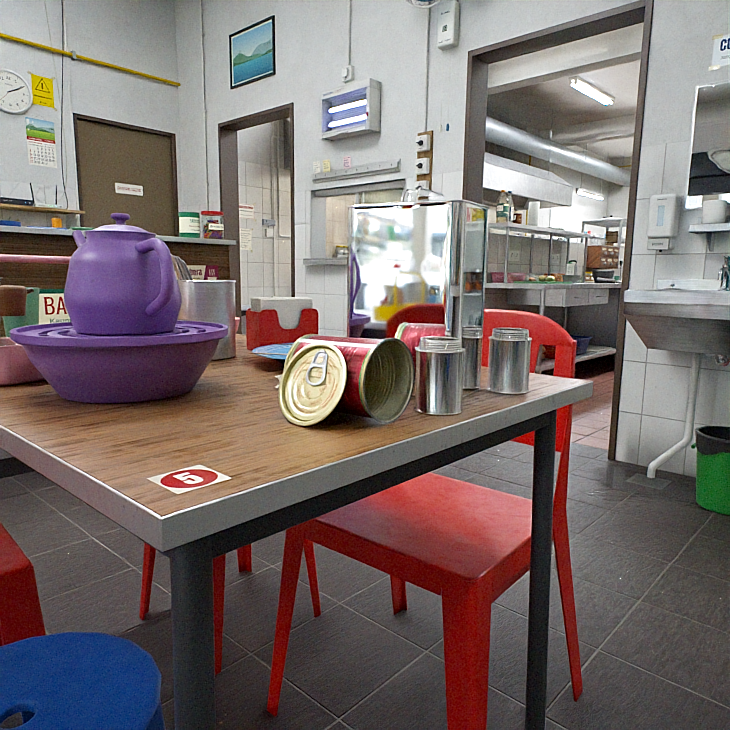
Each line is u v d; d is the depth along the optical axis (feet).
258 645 4.700
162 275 2.164
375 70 12.116
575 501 7.798
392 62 11.800
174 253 9.896
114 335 2.307
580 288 15.815
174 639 1.465
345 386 1.940
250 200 19.420
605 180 40.837
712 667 4.529
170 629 4.898
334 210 22.261
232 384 2.668
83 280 2.229
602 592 5.566
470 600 2.965
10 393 2.415
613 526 7.035
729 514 7.397
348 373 1.928
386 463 1.750
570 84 24.286
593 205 39.840
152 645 4.689
